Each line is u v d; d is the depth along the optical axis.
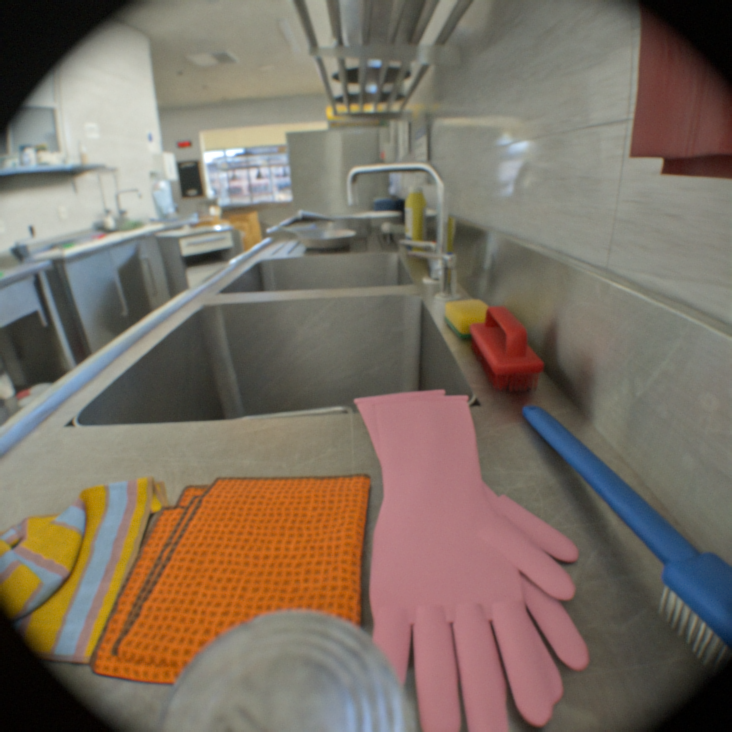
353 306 0.899
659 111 0.221
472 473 0.329
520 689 0.177
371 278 1.449
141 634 0.205
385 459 0.354
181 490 0.335
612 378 0.368
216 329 0.897
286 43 4.684
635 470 0.336
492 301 0.717
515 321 0.486
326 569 0.247
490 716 0.166
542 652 0.200
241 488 0.324
